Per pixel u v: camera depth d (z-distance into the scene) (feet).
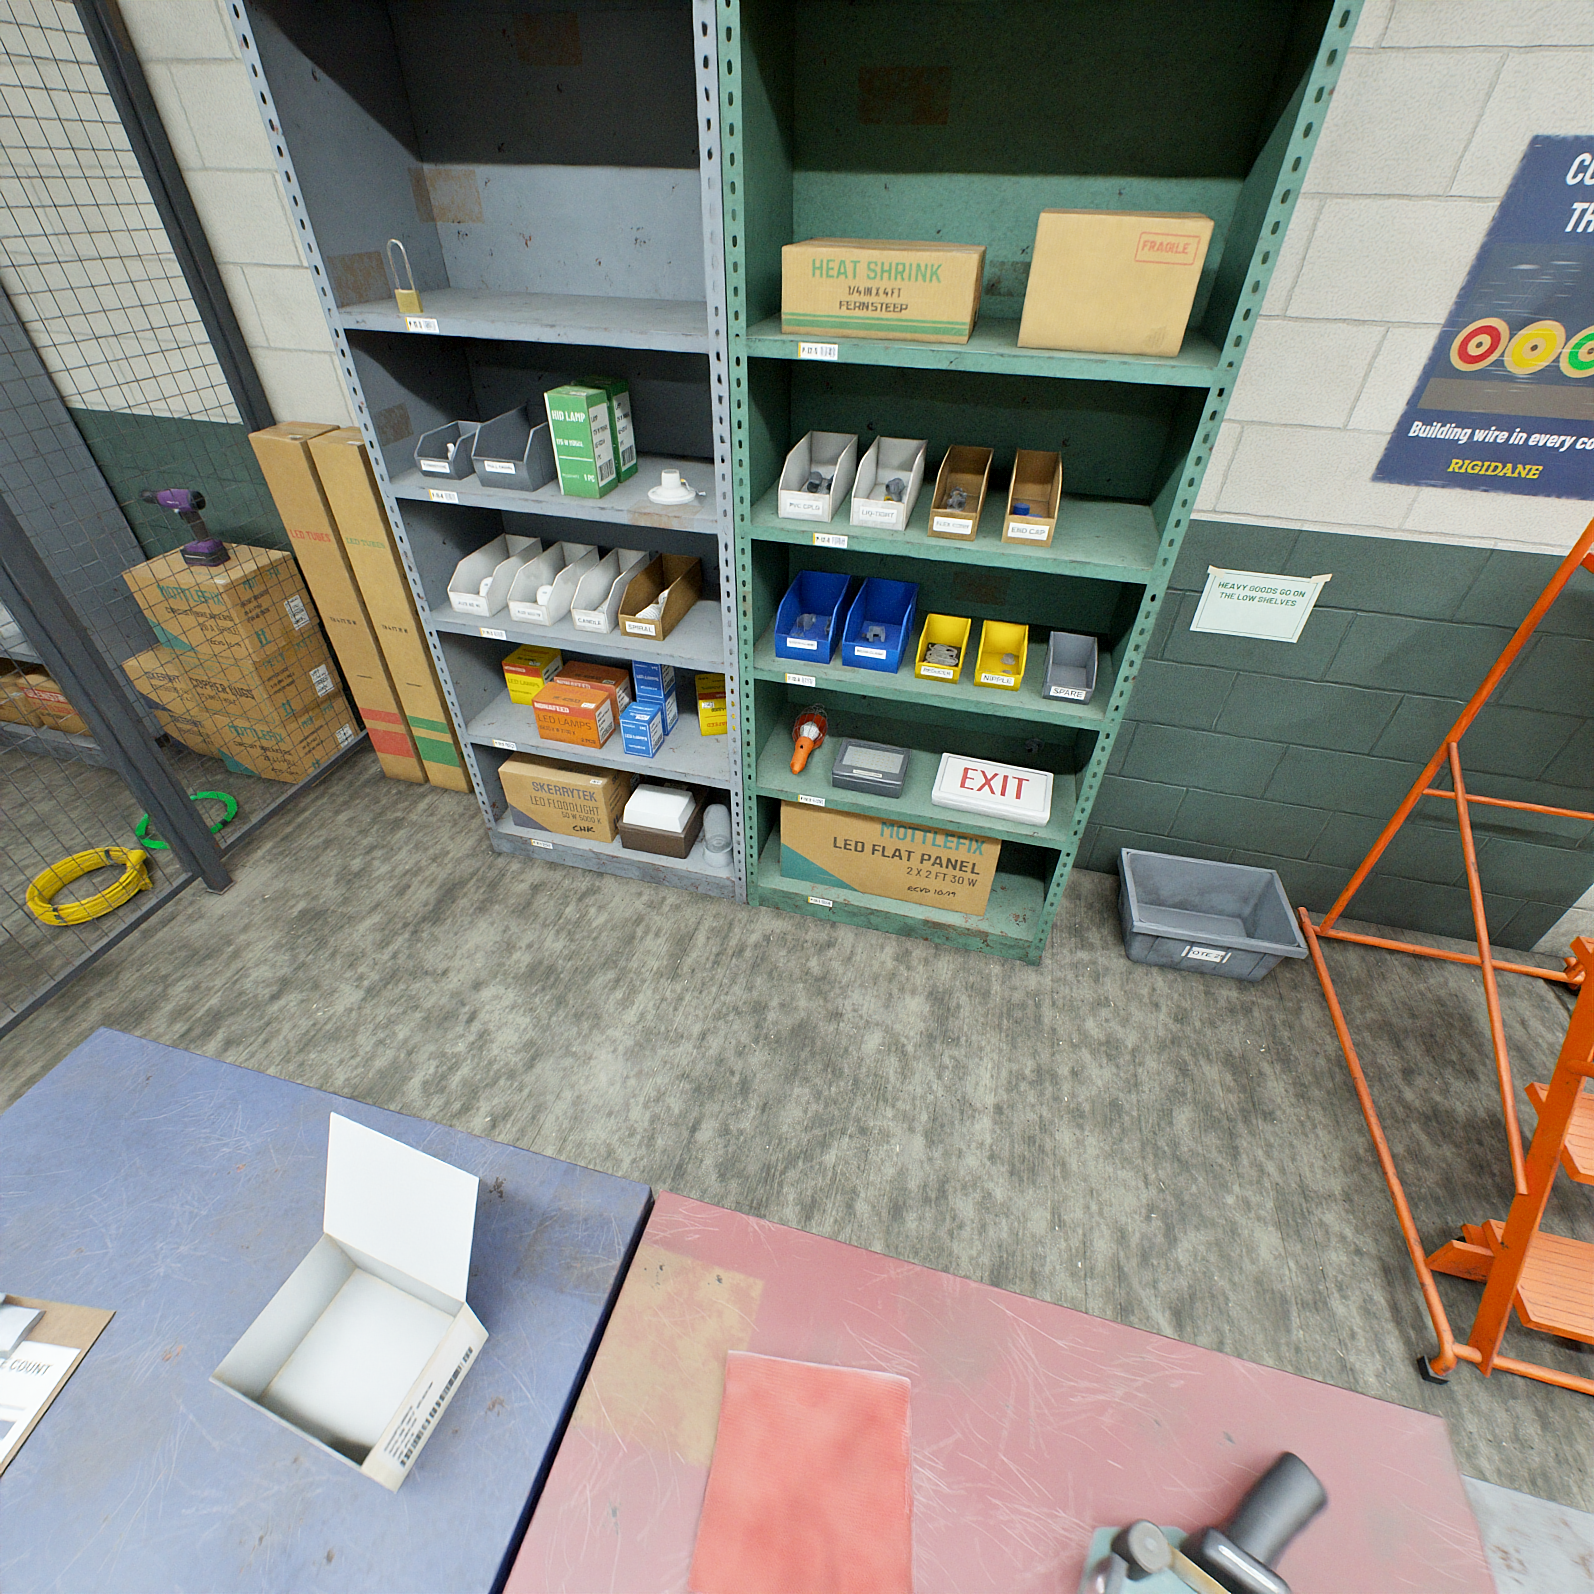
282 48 4.793
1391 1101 6.493
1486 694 5.823
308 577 8.018
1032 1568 2.007
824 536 5.460
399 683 8.636
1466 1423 4.811
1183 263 4.205
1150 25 4.568
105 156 6.642
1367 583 6.127
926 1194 5.839
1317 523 5.962
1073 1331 2.421
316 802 9.302
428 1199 2.182
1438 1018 7.149
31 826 8.886
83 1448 2.162
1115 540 5.410
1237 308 4.099
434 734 8.987
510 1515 2.069
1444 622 6.154
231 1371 2.126
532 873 8.426
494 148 5.816
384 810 9.207
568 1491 2.109
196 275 6.847
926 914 7.616
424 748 9.194
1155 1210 5.775
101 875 8.297
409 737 9.180
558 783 7.952
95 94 6.359
